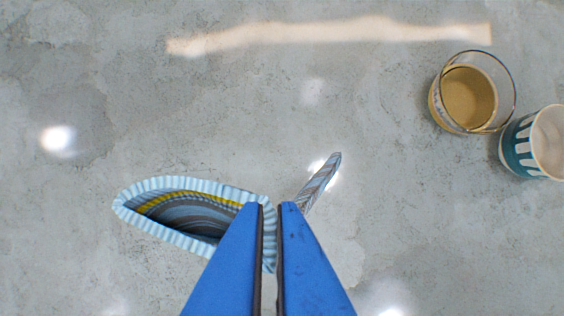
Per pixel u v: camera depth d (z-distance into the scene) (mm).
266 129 465
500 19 473
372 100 467
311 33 472
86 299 453
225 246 109
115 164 463
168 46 472
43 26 475
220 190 133
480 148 463
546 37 472
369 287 453
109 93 468
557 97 467
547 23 473
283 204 125
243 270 101
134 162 463
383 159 462
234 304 92
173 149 464
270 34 472
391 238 457
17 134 466
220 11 474
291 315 90
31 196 461
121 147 464
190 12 474
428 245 456
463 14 473
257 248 109
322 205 459
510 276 453
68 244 457
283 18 473
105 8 475
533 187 459
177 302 453
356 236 457
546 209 458
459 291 452
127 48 472
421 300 452
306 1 474
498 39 471
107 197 461
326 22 473
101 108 467
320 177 237
